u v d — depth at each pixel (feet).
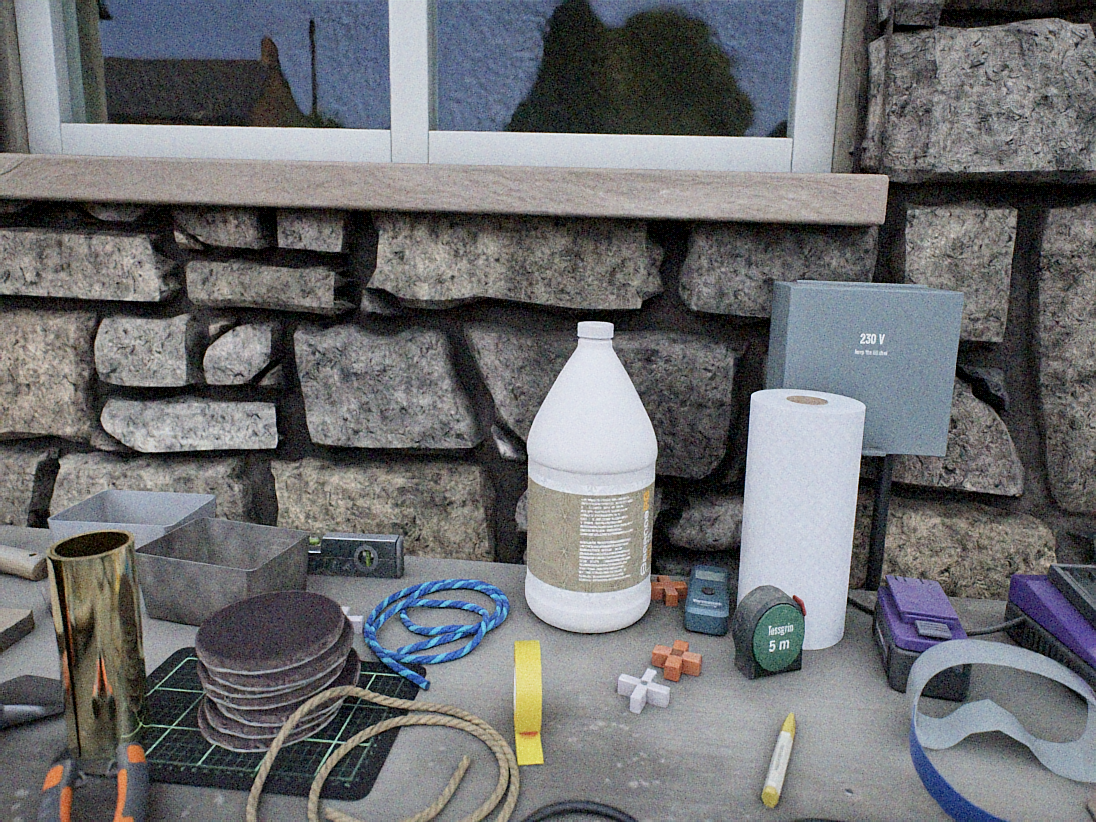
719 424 3.312
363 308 3.412
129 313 3.627
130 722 1.970
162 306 3.614
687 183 3.005
